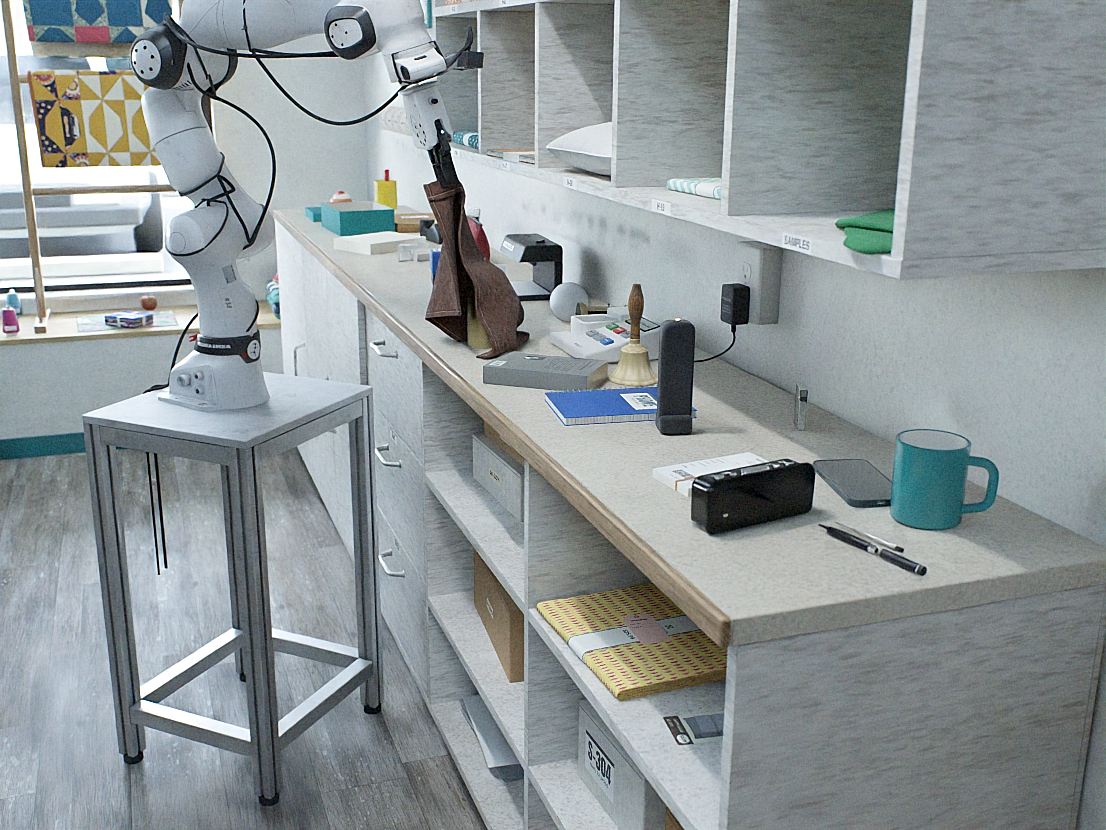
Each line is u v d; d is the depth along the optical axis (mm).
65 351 4355
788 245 1289
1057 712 1309
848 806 1243
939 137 1082
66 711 2689
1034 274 1360
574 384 1873
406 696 2762
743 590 1176
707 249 2124
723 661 1588
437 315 2161
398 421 2566
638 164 1736
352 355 2932
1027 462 1398
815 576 1209
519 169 2139
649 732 1451
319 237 3534
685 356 1642
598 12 2010
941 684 1240
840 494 1427
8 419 4353
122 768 2473
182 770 2468
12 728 2619
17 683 2808
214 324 2287
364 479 2516
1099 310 1273
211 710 2697
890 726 1232
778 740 1187
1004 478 1439
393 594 2801
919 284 1561
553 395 1819
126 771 2463
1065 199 1148
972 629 1233
